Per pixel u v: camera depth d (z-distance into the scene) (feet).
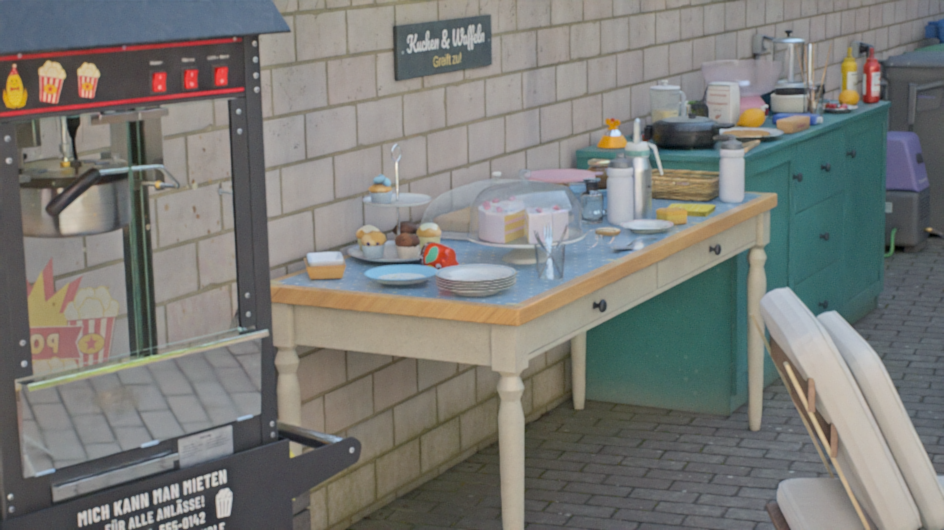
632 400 19.454
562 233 13.805
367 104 15.509
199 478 8.773
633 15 20.604
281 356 14.122
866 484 10.230
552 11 18.663
